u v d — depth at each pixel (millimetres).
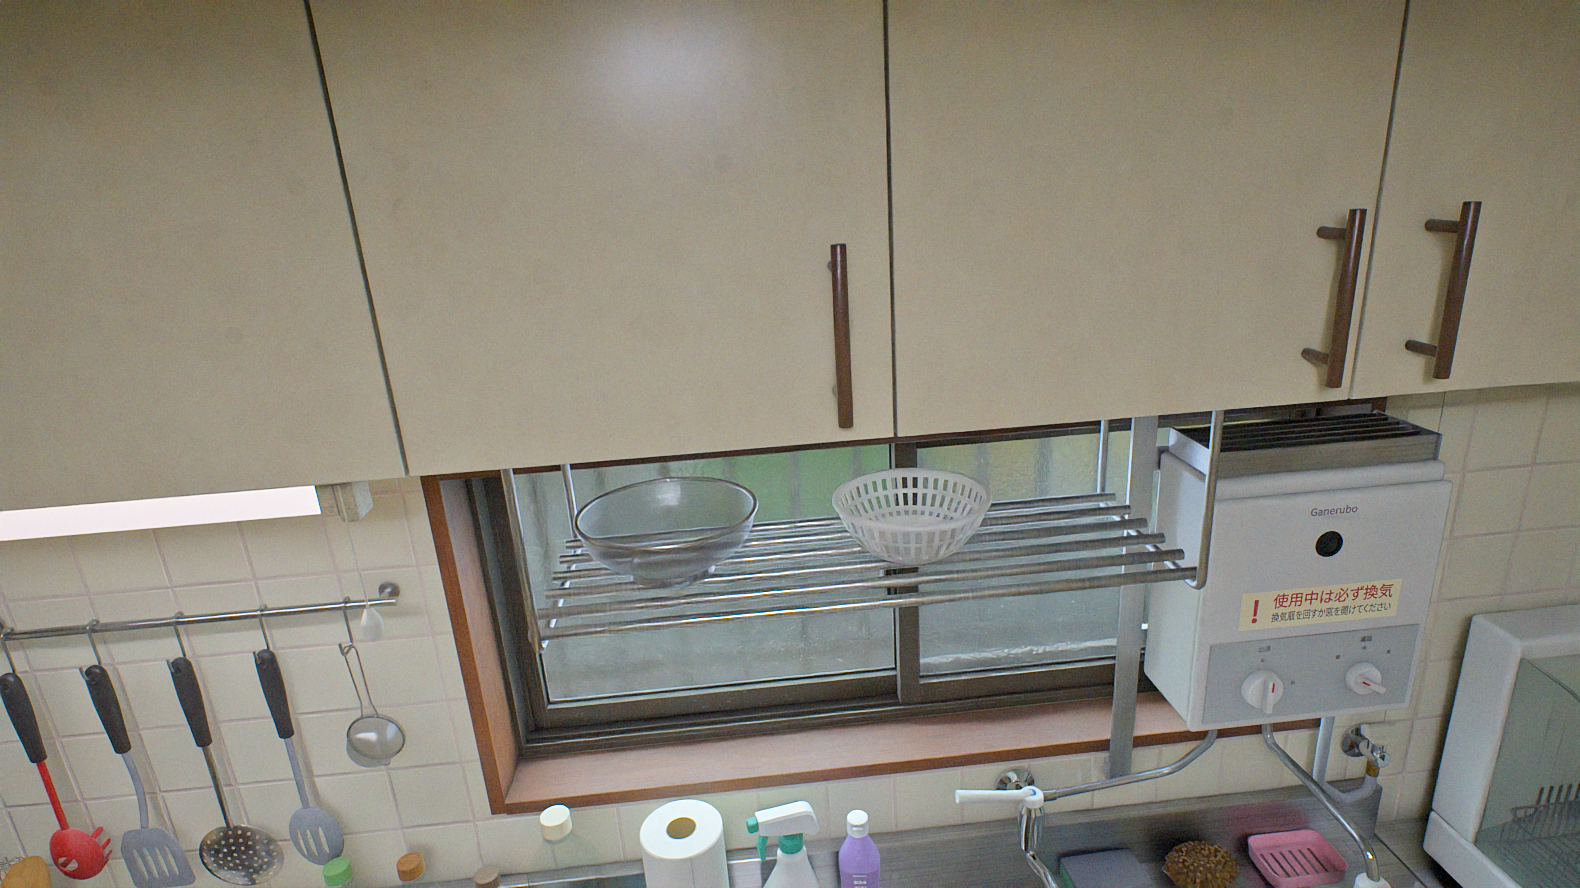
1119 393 722
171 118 598
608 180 636
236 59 590
